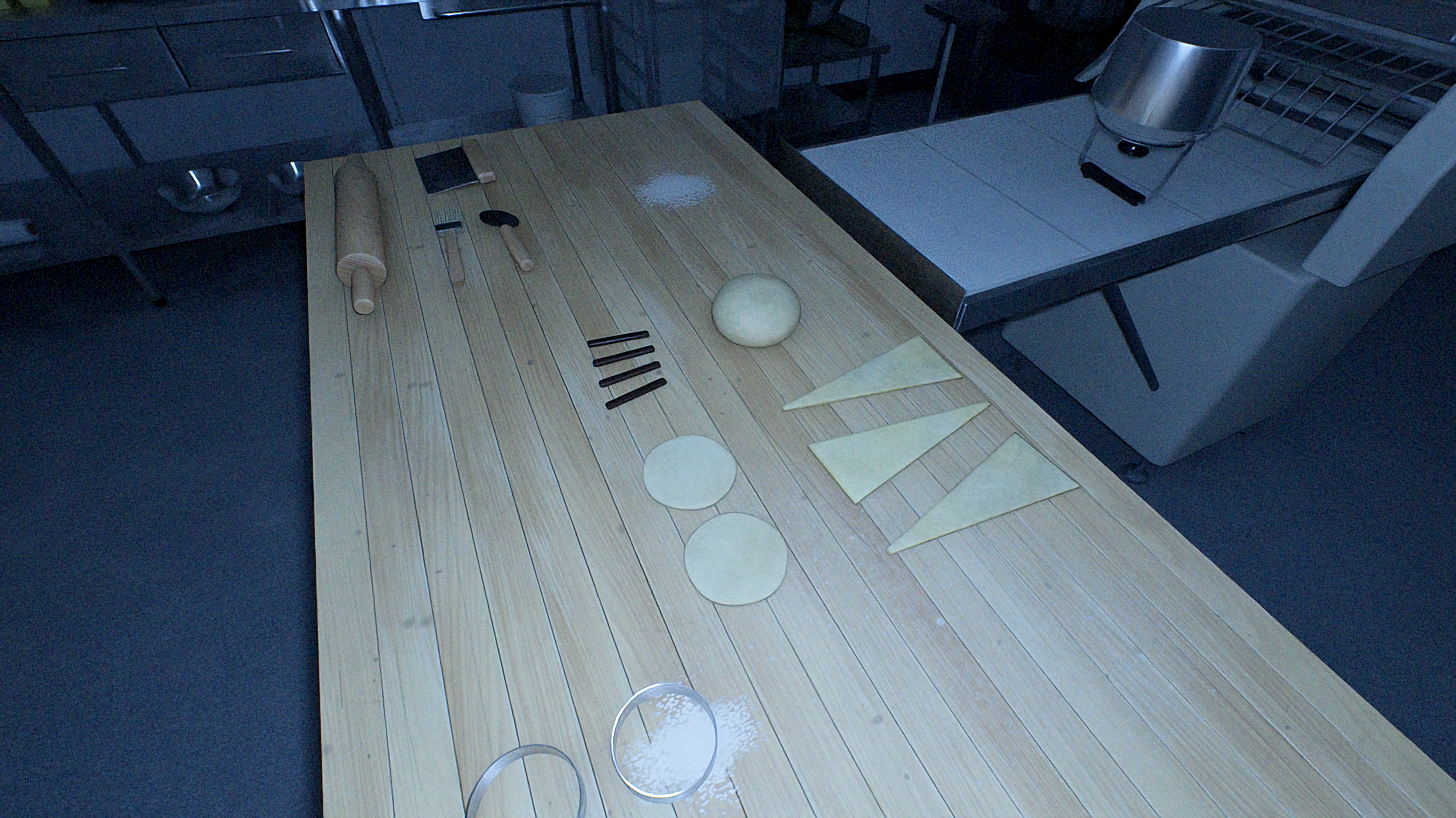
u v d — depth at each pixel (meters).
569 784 0.476
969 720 0.514
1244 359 1.443
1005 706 0.522
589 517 0.641
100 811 1.219
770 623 0.567
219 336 2.182
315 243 0.972
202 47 1.863
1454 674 1.465
